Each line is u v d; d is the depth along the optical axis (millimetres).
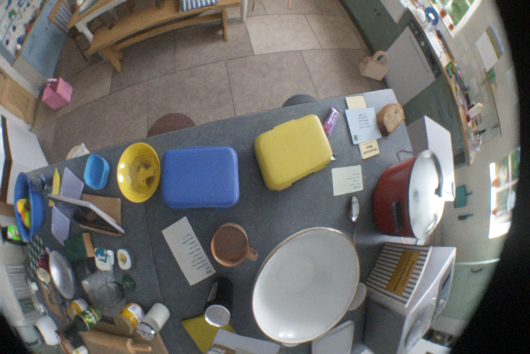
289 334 288
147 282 407
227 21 1885
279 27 1871
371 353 526
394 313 220
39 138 1460
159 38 1822
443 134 626
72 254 361
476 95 506
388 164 515
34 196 358
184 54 1744
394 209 332
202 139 536
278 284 412
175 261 434
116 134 1496
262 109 1575
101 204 457
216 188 426
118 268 411
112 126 1518
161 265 428
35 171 475
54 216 422
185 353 331
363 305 369
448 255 202
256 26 1865
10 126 819
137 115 1551
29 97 1386
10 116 994
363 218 466
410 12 950
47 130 1496
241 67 1696
